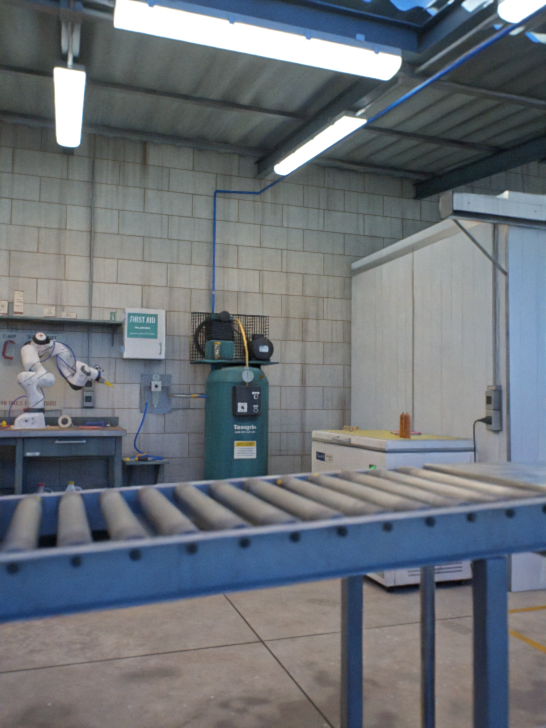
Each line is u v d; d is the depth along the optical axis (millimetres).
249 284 5403
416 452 3598
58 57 3560
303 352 5535
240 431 4684
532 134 4605
